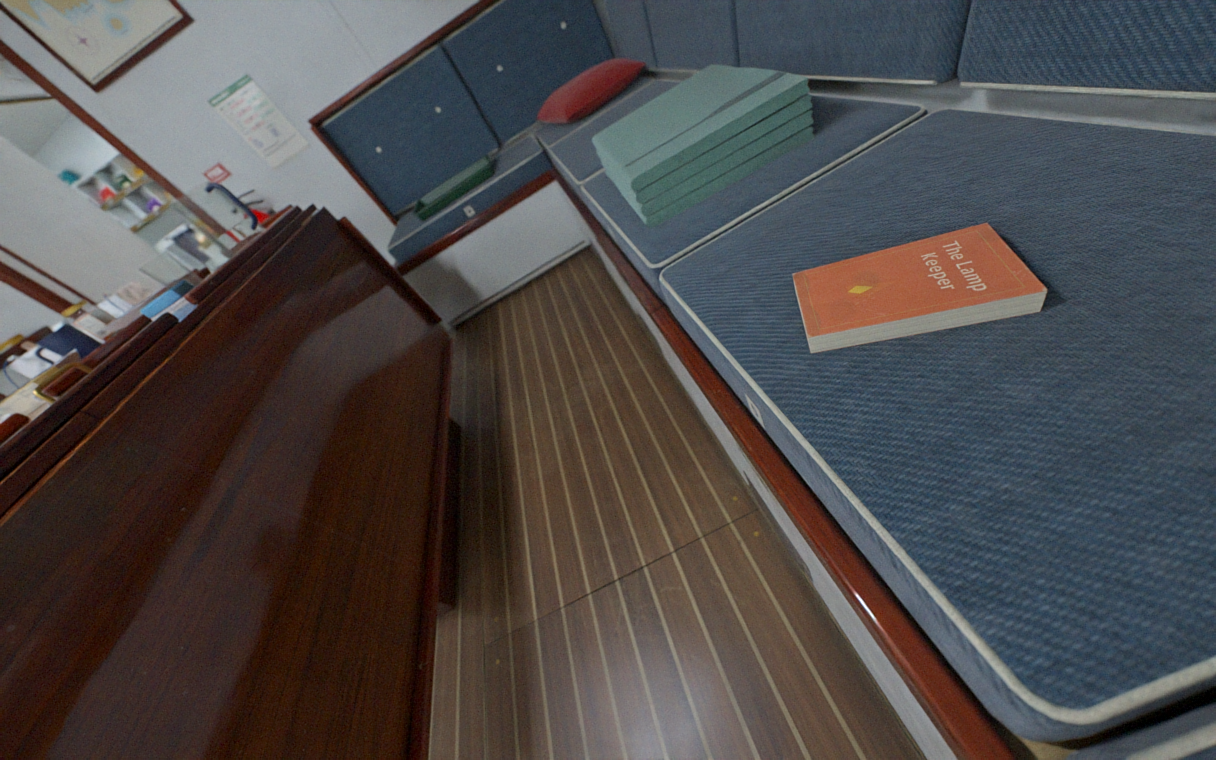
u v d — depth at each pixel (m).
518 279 1.892
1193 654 0.205
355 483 0.810
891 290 0.398
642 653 0.720
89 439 0.483
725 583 0.734
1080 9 0.438
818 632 0.632
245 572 0.558
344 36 1.677
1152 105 0.465
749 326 0.485
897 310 0.381
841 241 0.510
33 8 1.436
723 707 0.624
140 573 0.463
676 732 0.629
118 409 0.523
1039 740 0.247
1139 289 0.323
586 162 1.227
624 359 1.267
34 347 1.580
